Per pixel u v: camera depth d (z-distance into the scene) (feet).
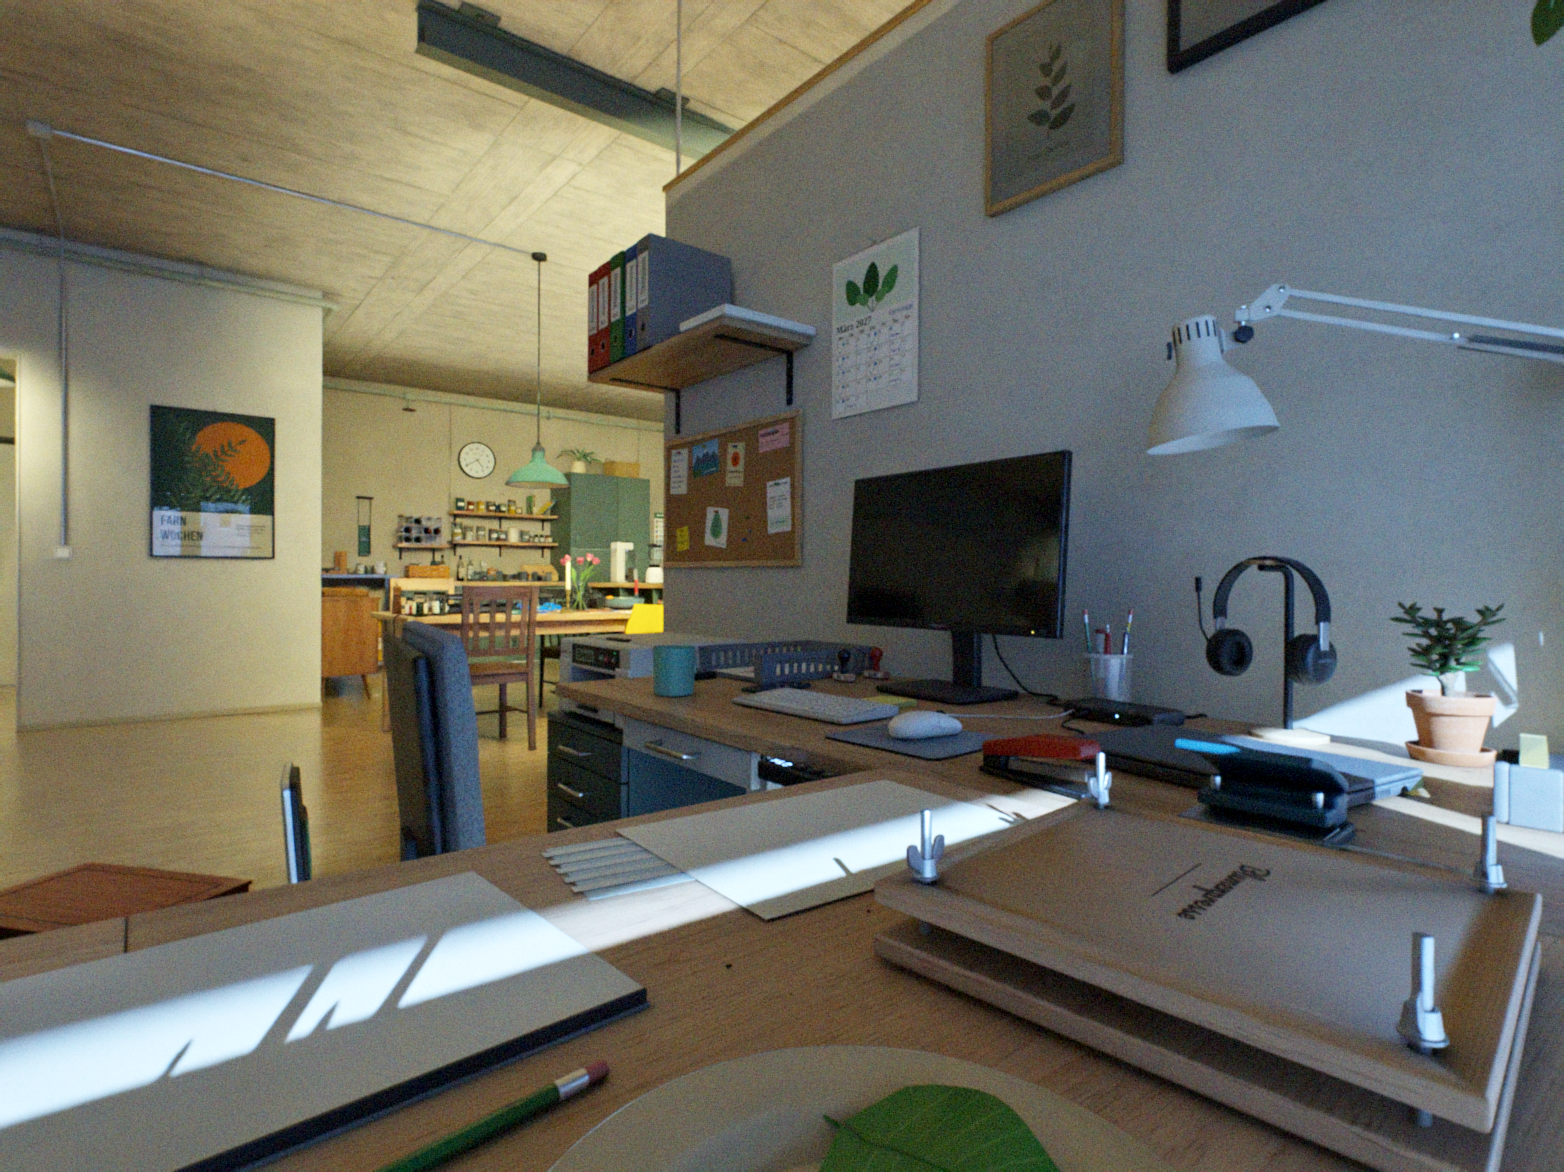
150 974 1.316
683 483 8.880
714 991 1.328
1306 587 4.190
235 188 14.459
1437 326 3.770
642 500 33.265
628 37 10.347
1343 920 1.288
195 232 16.316
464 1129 0.958
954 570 5.094
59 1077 1.045
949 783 2.693
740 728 4.014
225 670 18.448
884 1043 1.182
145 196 14.786
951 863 1.519
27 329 16.366
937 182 6.125
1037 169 5.376
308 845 4.619
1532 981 1.281
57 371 16.650
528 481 16.676
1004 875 1.462
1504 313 3.586
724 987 1.341
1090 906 1.329
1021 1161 0.838
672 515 9.066
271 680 19.000
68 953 1.447
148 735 16.076
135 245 16.988
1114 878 1.455
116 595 17.254
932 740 3.678
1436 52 3.776
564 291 19.560
